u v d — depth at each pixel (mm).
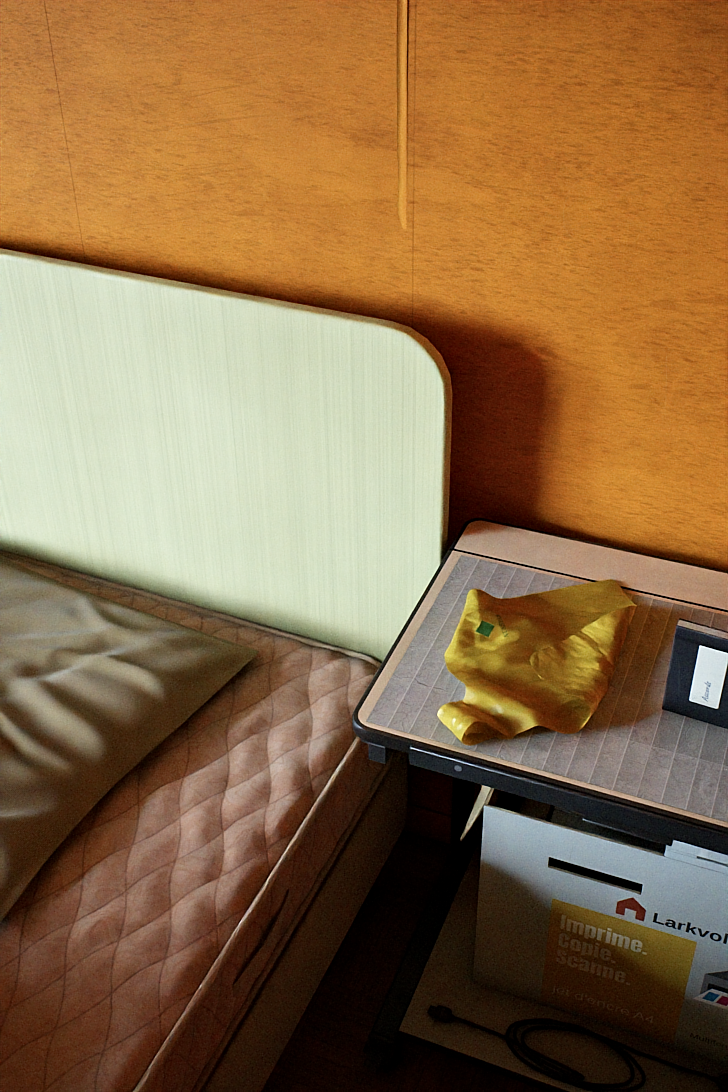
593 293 1590
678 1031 1810
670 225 1503
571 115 1474
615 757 1420
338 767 1762
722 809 1355
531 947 1829
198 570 2017
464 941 1993
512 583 1684
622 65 1421
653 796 1371
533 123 1497
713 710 1448
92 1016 1436
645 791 1377
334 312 1645
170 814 1684
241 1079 1656
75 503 2052
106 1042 1412
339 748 1787
